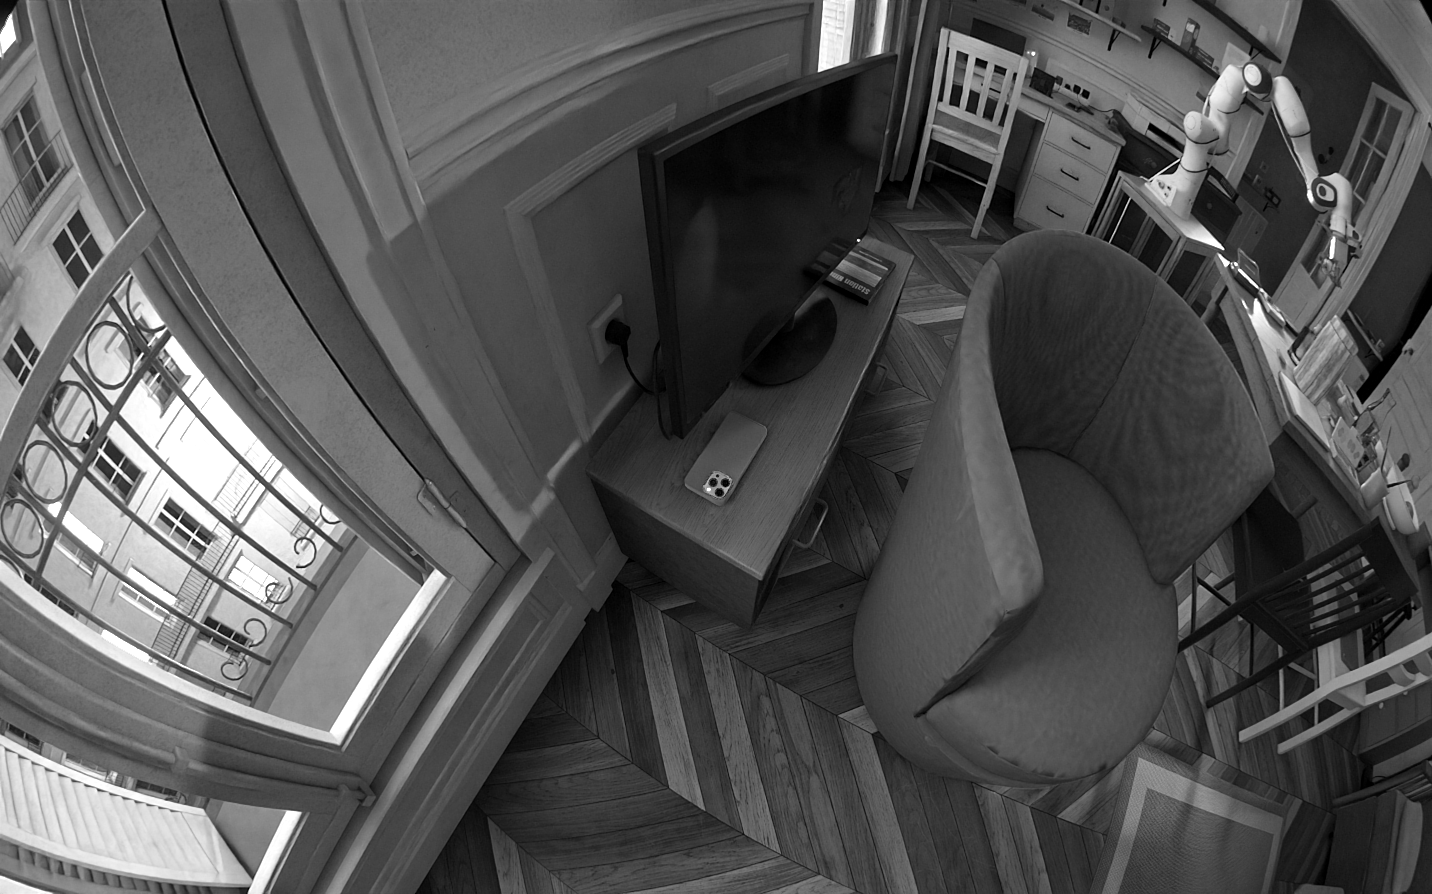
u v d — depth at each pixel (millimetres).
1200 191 1322
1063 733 526
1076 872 717
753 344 808
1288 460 583
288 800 417
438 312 446
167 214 157
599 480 799
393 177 323
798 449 820
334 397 399
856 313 1005
